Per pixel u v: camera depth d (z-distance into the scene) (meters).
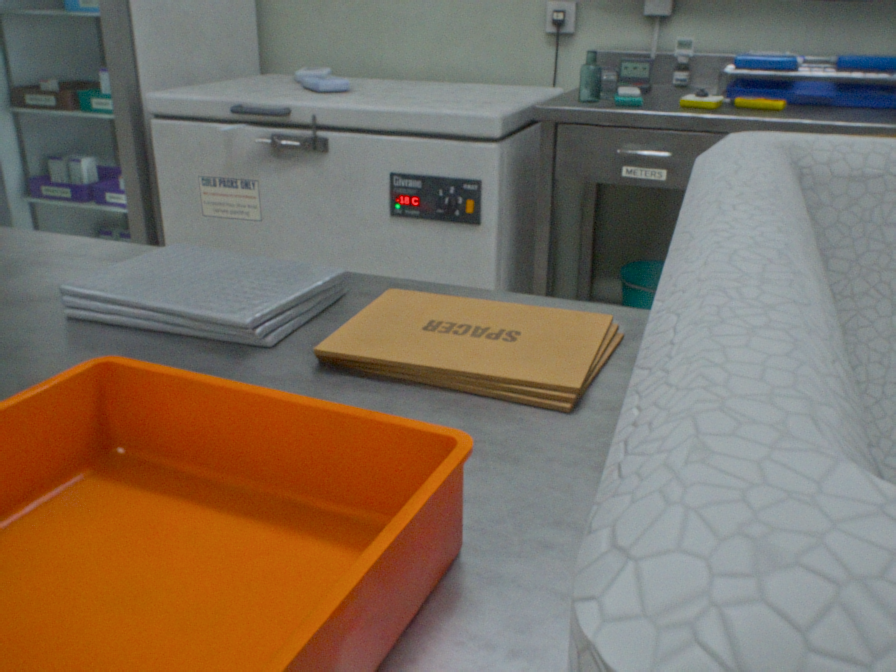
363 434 0.412
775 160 0.247
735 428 0.092
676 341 0.125
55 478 0.449
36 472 0.437
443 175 2.071
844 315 0.283
